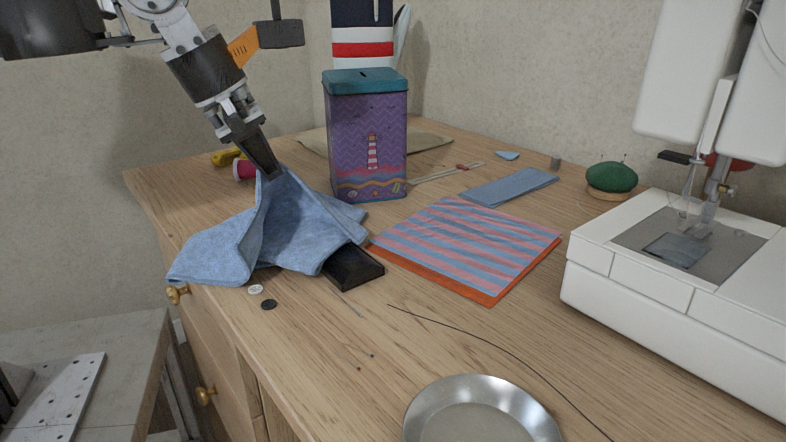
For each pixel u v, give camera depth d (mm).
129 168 1183
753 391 315
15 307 1138
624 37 653
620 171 613
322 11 1246
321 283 467
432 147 828
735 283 325
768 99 281
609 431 311
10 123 1001
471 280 462
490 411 320
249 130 413
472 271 476
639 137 678
